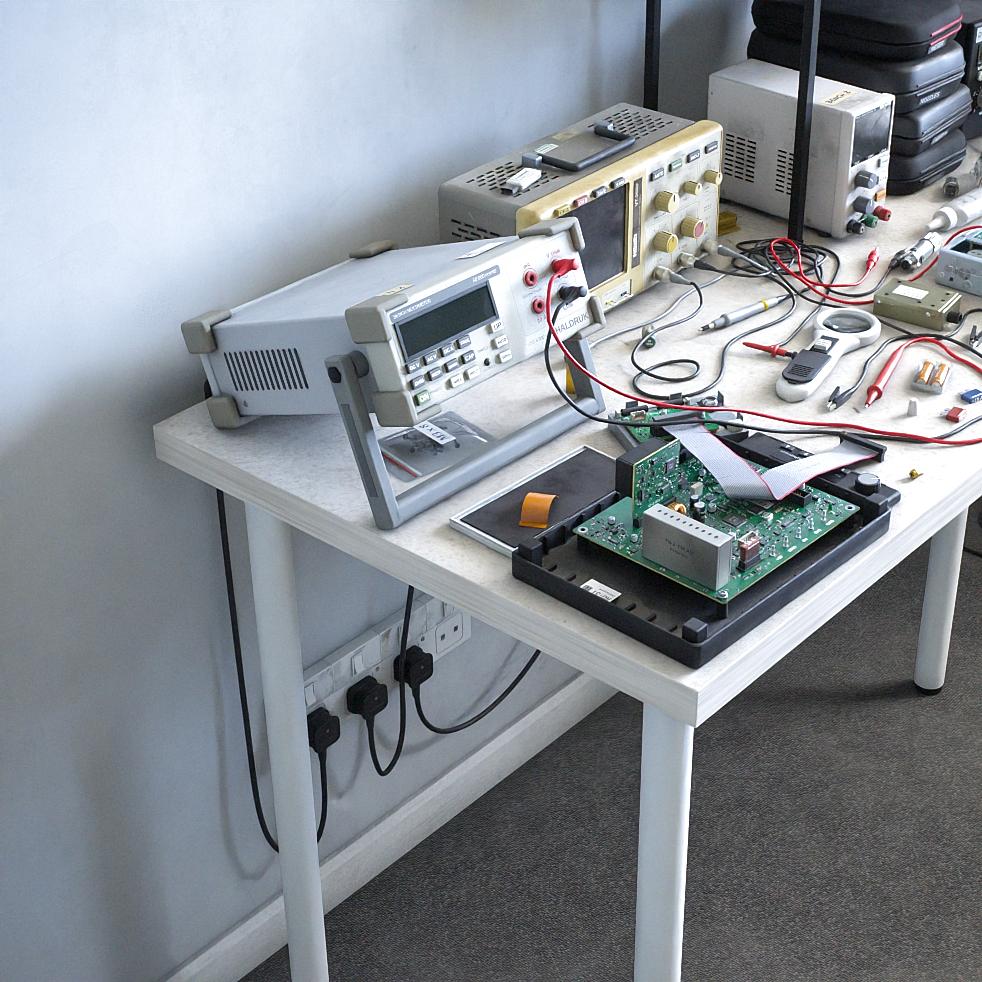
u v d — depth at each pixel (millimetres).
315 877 1946
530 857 2253
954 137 2130
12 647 1675
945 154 2115
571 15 1975
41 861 1798
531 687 2376
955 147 2128
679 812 1494
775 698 2510
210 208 1677
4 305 1539
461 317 1498
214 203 1678
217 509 1818
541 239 1558
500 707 2335
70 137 1532
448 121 1883
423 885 2214
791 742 2431
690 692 1338
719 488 1529
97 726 1794
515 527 1506
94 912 1883
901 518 1525
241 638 1911
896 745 2424
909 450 1618
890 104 1955
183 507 1781
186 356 1717
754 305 1841
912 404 1664
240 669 1900
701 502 1480
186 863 1968
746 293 1888
